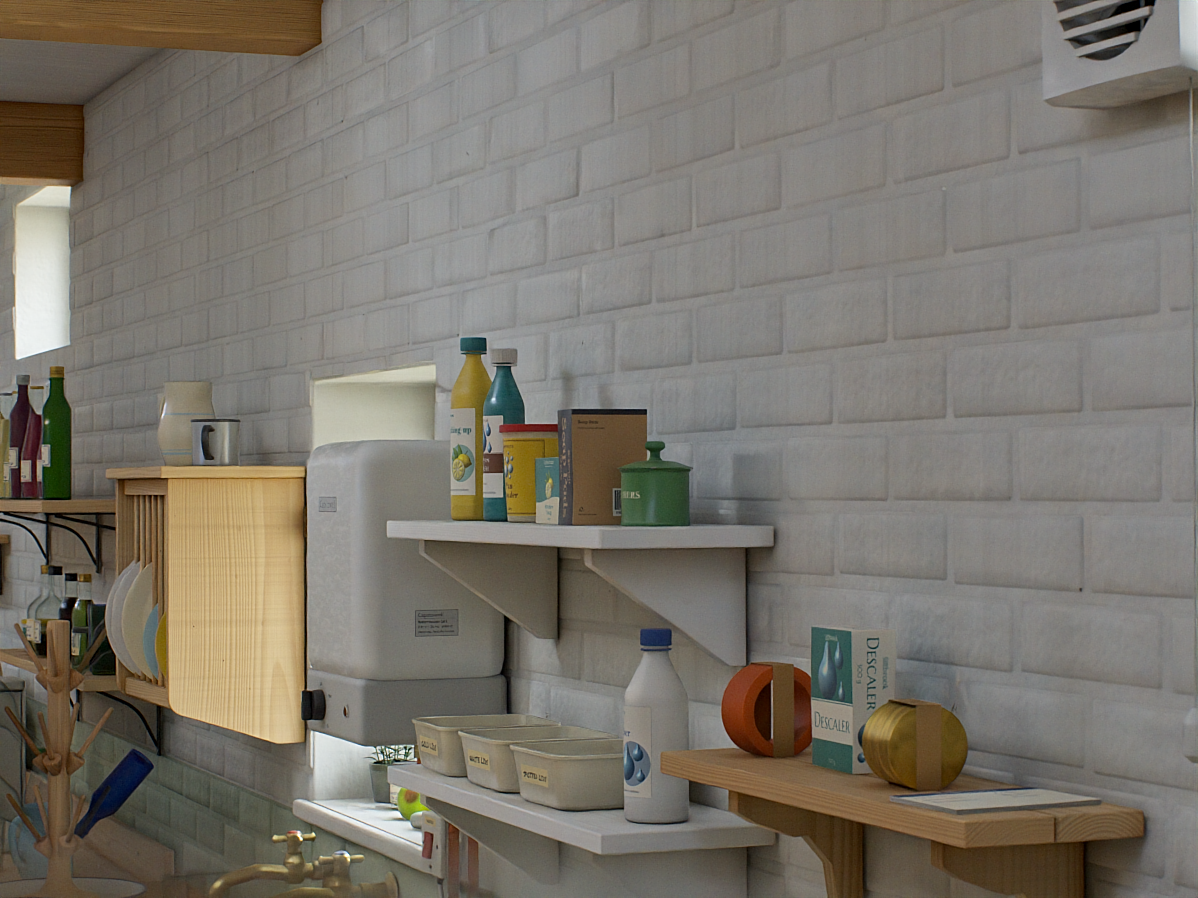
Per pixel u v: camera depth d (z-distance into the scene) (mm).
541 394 3324
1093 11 2027
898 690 2449
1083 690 2160
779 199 2689
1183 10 1921
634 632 3046
